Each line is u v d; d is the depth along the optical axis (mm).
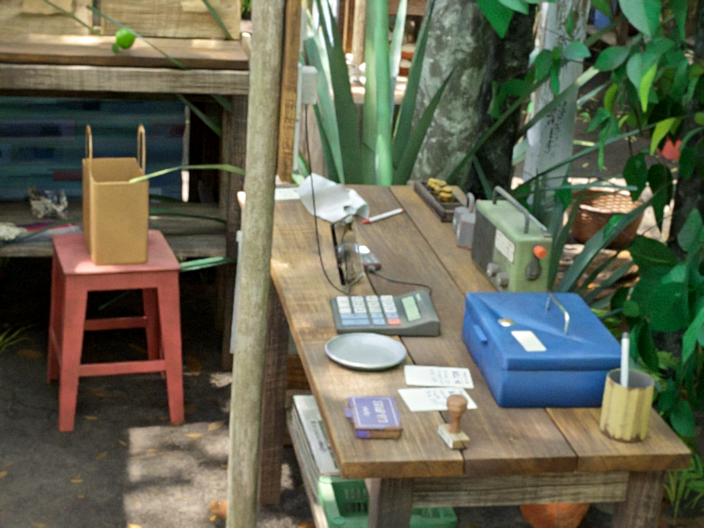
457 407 1768
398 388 1955
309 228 2652
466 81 3818
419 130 3452
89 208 3380
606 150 6693
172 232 3877
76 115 4422
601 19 8550
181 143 4519
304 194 2733
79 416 3498
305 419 2886
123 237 3336
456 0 3753
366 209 2737
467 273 2460
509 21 3661
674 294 2930
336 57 3432
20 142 4428
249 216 2231
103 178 3500
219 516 3060
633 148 6774
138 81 3512
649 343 3041
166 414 3544
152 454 3327
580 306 2093
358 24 6027
